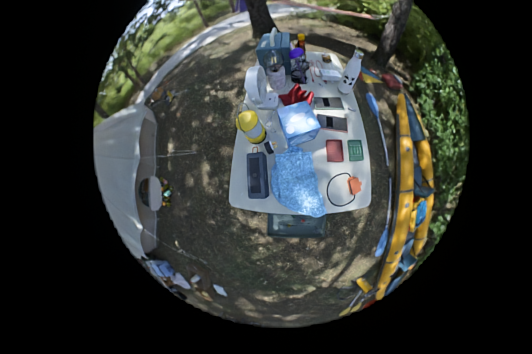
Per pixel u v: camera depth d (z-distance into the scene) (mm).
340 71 605
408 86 1320
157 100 2041
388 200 826
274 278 630
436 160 703
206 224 922
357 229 783
